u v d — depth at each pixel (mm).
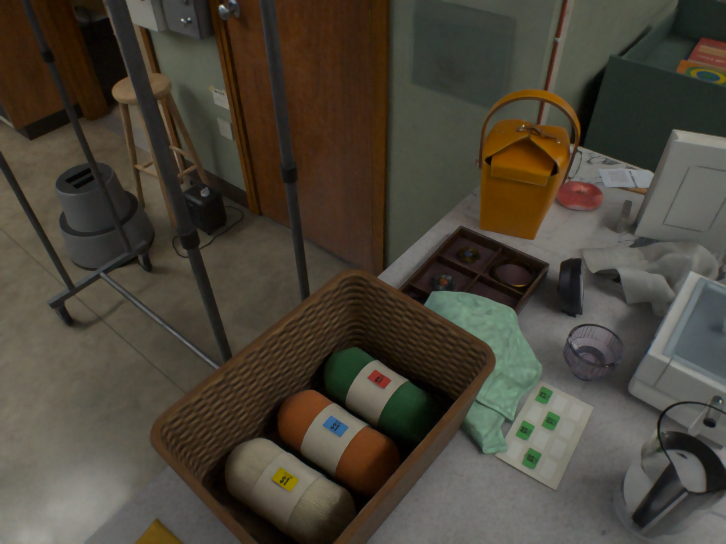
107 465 1681
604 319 881
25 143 3105
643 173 1167
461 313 797
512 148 944
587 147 1682
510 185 947
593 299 913
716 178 895
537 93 882
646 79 1456
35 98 3028
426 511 666
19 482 1642
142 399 1853
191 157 2478
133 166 2456
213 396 631
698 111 1415
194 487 526
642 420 748
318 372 779
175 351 2000
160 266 2330
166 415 586
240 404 673
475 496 678
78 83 3102
